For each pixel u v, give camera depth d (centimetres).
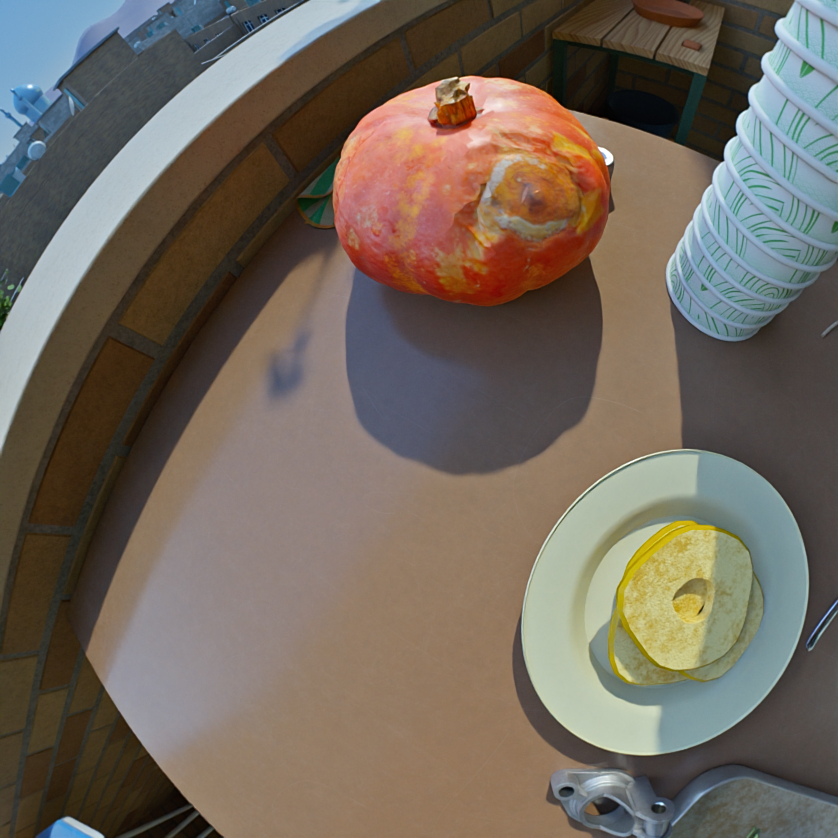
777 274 11.4
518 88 15.2
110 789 45.8
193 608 22.1
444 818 13.9
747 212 10.7
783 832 6.8
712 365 17.7
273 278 28.5
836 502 12.9
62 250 22.6
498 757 14.8
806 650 11.2
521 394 20.5
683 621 11.8
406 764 15.7
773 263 11.1
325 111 28.4
